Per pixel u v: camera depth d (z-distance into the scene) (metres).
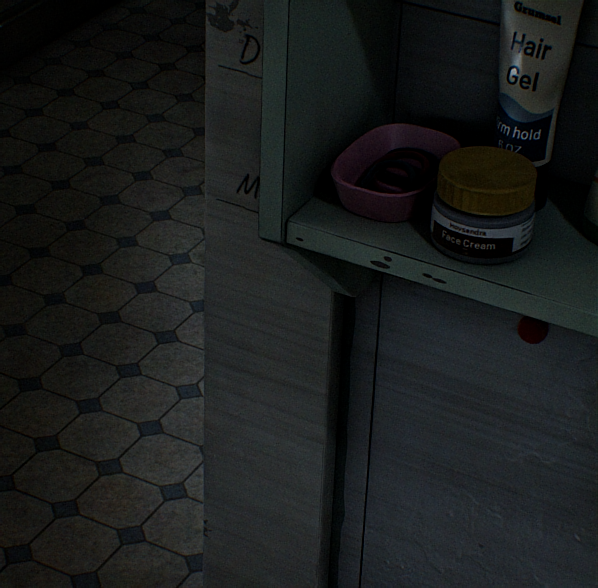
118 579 2.081
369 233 0.944
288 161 0.936
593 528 1.123
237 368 1.183
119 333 2.540
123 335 2.535
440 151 1.002
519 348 1.083
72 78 3.282
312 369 1.150
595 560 1.135
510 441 1.122
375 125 1.035
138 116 3.154
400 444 1.170
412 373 1.135
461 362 1.111
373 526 1.220
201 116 3.164
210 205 1.125
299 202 0.965
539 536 1.149
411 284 1.100
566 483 1.116
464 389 1.120
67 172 2.960
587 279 0.911
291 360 1.155
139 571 2.095
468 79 1.008
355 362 1.155
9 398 2.391
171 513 2.191
